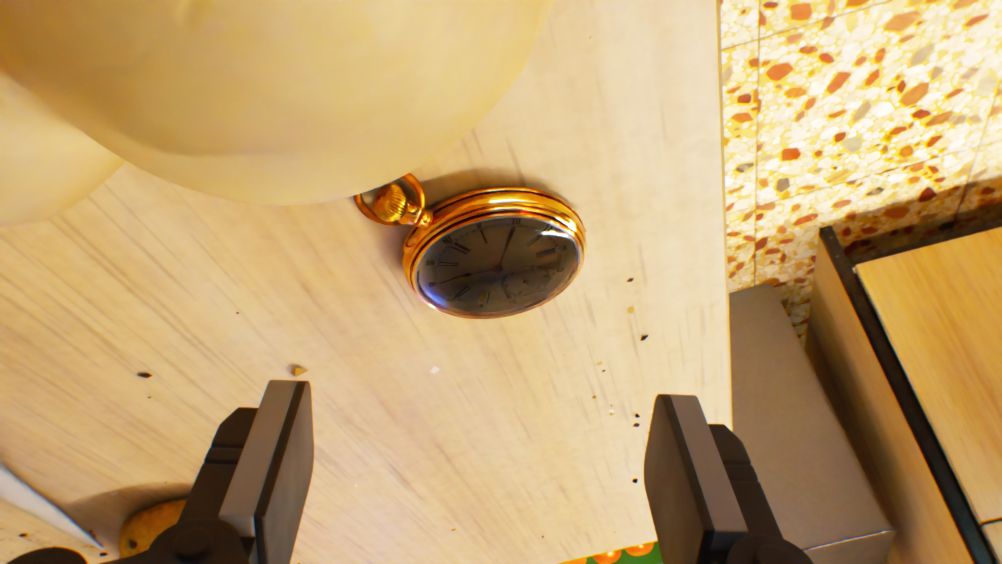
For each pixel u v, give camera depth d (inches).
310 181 3.86
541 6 4.09
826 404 71.01
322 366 10.64
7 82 4.11
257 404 11.16
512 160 8.12
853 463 67.72
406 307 9.86
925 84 60.76
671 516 5.70
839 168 67.08
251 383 10.71
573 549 18.19
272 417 5.63
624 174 8.53
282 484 5.32
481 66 3.80
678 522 5.52
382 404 11.67
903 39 56.90
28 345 9.36
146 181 7.63
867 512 65.39
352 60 3.27
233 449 5.57
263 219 8.27
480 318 9.61
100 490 12.51
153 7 3.00
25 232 7.92
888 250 70.57
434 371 11.07
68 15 3.09
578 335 10.96
